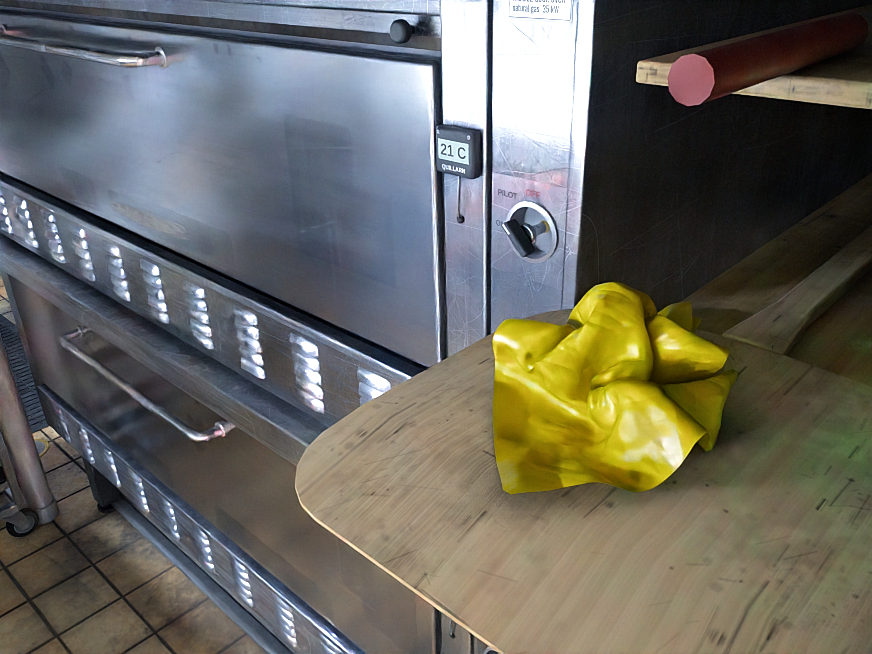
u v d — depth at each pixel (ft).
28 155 5.818
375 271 3.355
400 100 2.885
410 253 3.152
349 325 3.639
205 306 4.636
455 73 2.672
